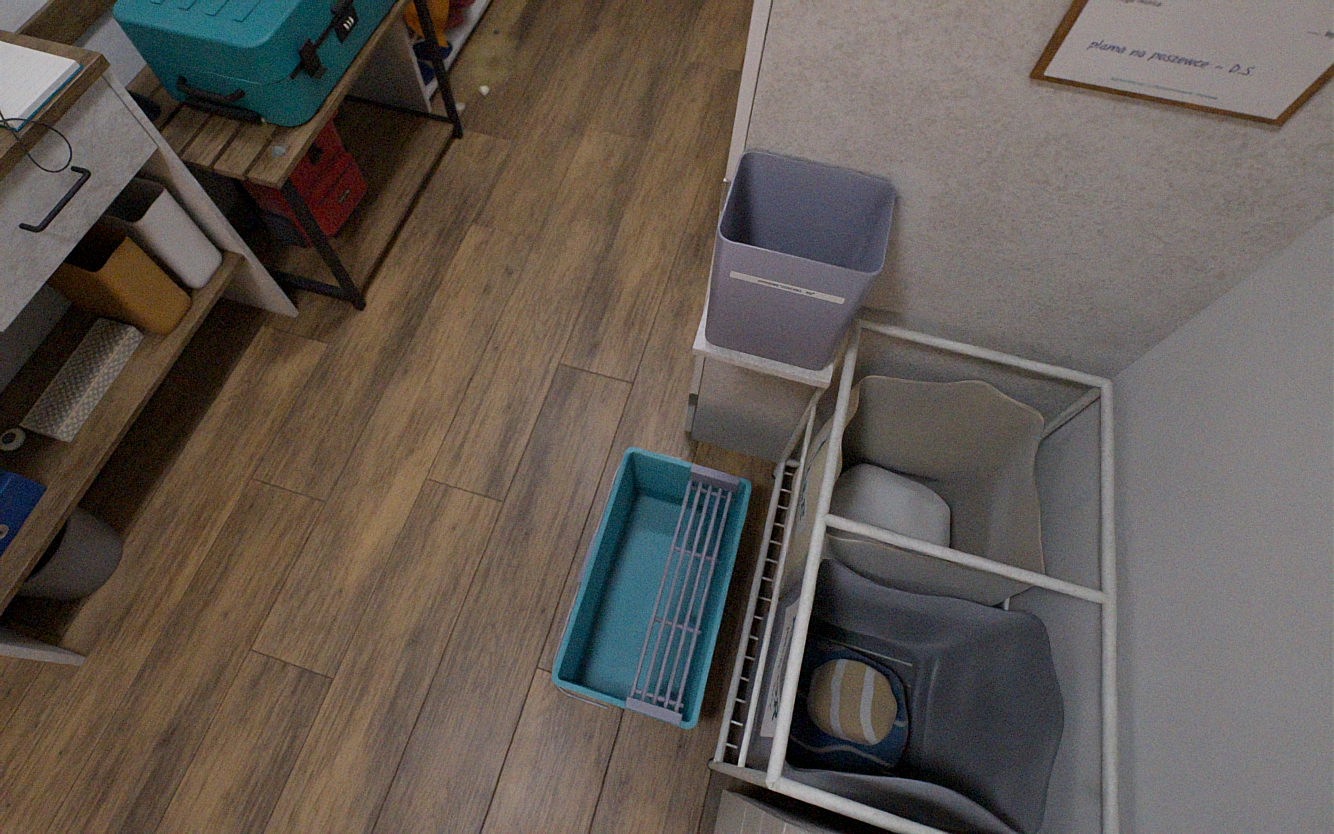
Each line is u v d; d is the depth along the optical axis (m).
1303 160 0.691
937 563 1.022
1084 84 0.680
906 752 1.329
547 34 2.435
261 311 1.912
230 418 1.765
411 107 2.260
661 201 2.088
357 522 1.641
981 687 1.095
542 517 1.646
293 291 1.942
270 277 1.760
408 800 1.384
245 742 1.431
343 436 1.742
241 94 1.440
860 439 1.320
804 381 1.020
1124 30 0.627
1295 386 0.716
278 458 1.715
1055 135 0.746
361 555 1.606
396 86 2.197
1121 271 0.878
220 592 1.569
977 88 0.726
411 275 1.966
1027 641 1.003
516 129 2.226
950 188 0.846
